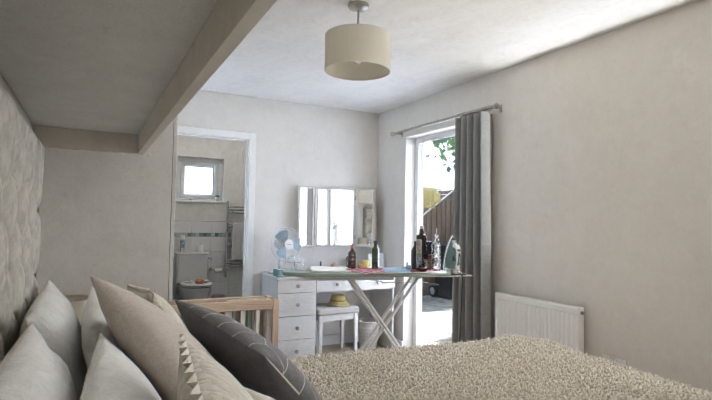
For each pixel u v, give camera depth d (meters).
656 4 2.627
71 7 0.895
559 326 3.150
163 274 2.510
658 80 2.737
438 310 7.156
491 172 3.821
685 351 2.568
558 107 3.319
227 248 6.738
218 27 0.847
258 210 4.774
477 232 3.776
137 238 2.458
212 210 6.739
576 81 3.202
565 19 2.838
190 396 0.639
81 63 1.223
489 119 3.761
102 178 2.394
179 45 1.081
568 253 3.211
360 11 2.717
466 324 3.809
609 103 2.992
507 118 3.724
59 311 1.239
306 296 4.463
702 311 2.504
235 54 3.549
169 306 1.455
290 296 4.394
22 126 1.110
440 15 2.814
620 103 2.930
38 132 2.090
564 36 3.095
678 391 1.713
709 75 2.512
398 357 2.074
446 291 8.177
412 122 4.832
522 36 3.107
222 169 6.899
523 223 3.552
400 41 3.231
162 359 0.953
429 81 4.138
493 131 3.850
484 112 3.743
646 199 2.774
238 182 6.910
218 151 6.794
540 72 3.463
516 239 3.606
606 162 2.996
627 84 2.895
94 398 0.657
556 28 2.971
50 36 1.043
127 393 0.706
